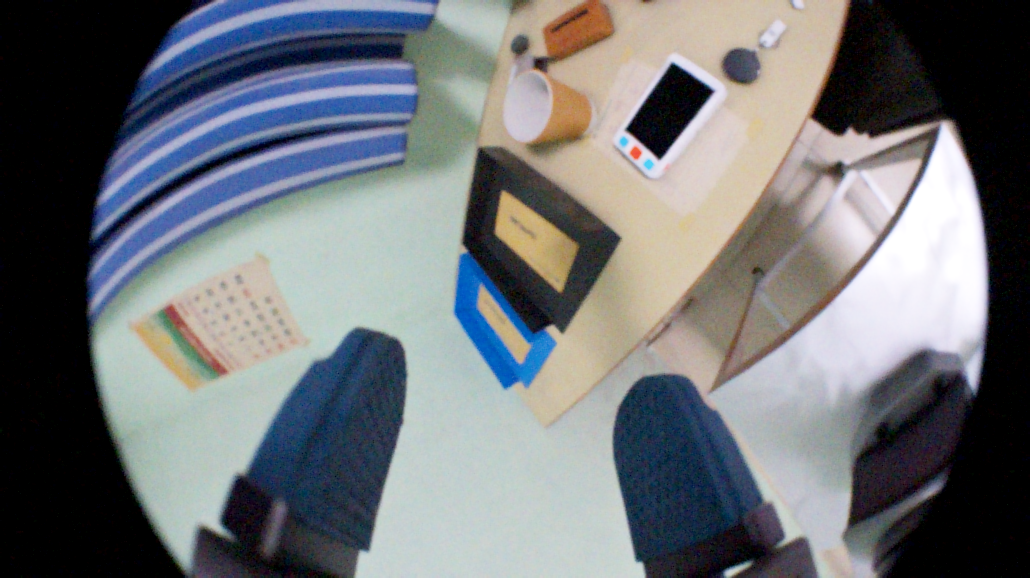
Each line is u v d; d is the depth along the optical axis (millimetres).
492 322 776
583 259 458
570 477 699
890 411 94
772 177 209
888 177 281
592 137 368
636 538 51
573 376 584
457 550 472
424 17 203
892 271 112
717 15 160
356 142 303
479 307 811
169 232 121
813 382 215
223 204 192
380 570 359
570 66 342
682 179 293
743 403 304
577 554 530
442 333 915
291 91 173
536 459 715
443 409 739
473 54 416
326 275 561
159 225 99
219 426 367
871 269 137
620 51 276
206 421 341
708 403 1020
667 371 1099
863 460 109
